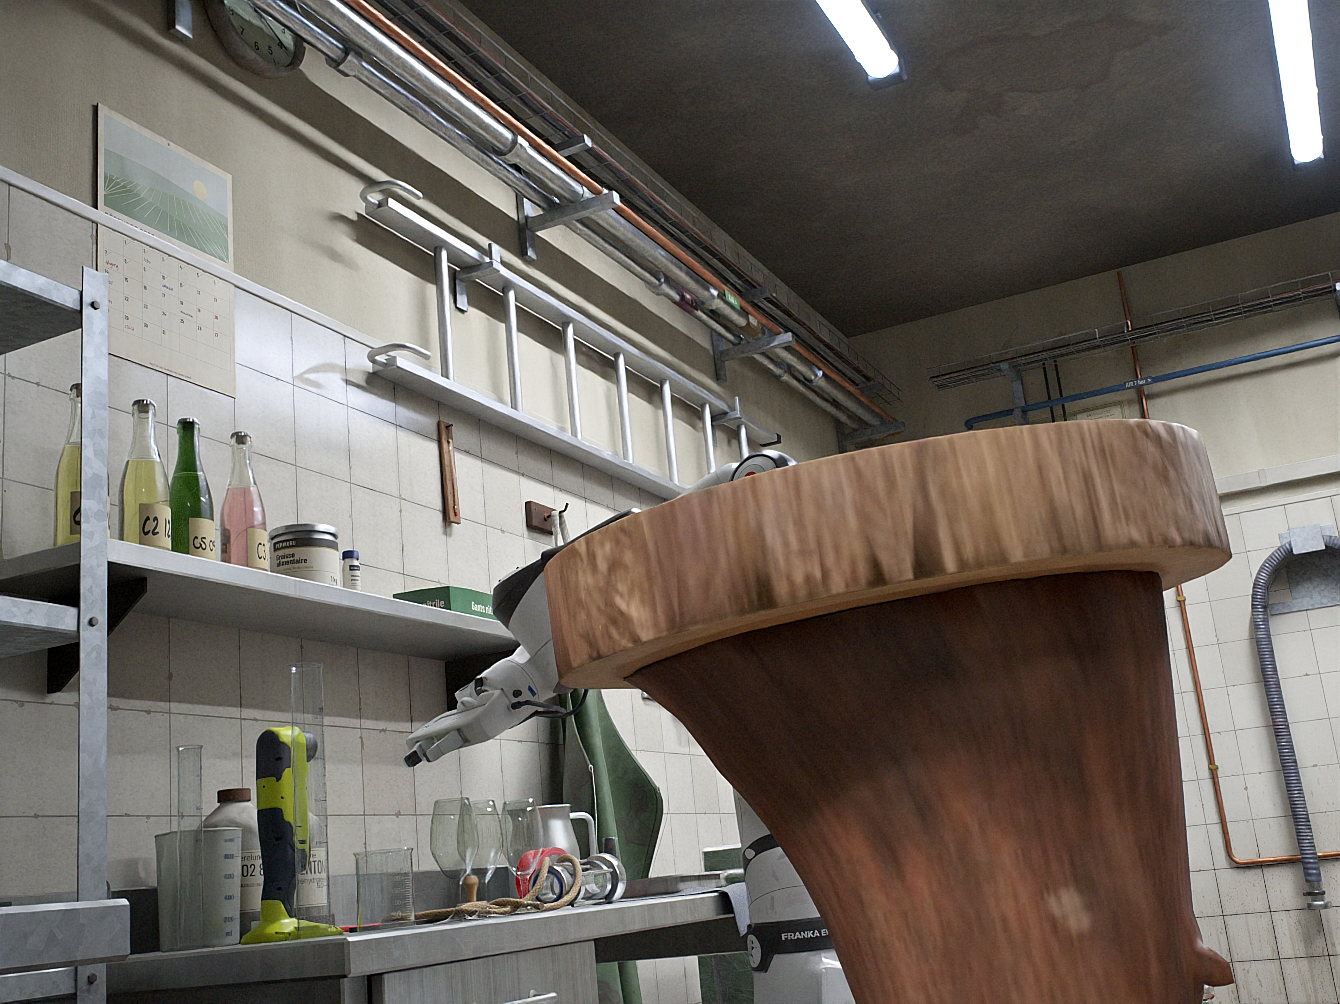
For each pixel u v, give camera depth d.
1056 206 4.934
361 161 2.962
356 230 2.896
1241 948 4.898
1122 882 0.560
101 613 1.621
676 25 3.671
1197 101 4.321
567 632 0.612
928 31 3.812
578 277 3.777
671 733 3.728
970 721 0.552
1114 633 0.568
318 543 2.355
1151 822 0.571
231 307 2.495
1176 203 5.007
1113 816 0.560
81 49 2.300
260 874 2.016
